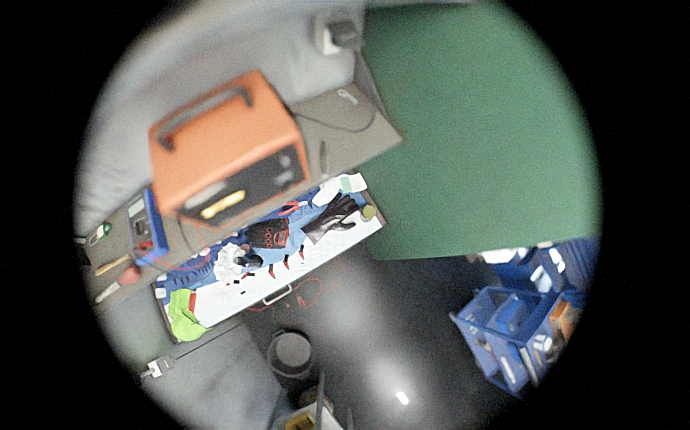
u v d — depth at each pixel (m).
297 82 0.476
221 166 0.269
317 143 0.504
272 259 0.873
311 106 0.541
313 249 0.894
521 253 1.744
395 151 0.599
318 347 1.462
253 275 0.838
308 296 1.579
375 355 1.456
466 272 1.677
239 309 0.801
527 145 0.238
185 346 0.790
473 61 0.246
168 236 0.417
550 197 0.234
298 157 0.349
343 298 1.586
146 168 0.408
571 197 0.199
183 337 0.724
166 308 0.771
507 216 0.335
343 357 1.444
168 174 0.263
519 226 0.315
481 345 1.259
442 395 1.339
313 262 0.877
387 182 0.757
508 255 0.399
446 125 0.373
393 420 1.272
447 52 0.275
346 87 0.569
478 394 1.324
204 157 0.273
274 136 0.286
